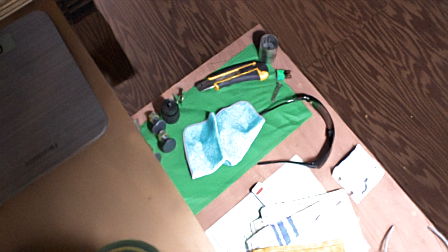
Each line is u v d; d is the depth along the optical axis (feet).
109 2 8.016
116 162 1.954
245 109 3.671
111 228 1.841
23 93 2.027
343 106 7.115
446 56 7.440
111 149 1.978
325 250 3.035
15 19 2.266
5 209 1.878
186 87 3.779
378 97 7.166
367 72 7.349
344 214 3.179
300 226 3.141
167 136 3.559
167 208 1.869
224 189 3.417
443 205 6.462
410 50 7.499
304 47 7.563
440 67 7.359
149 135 3.605
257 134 3.566
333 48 7.543
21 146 1.925
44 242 1.824
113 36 7.727
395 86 7.238
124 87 7.328
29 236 1.835
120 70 7.456
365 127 6.966
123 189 1.905
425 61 7.410
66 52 2.109
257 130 3.551
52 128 1.956
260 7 7.908
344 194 3.300
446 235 6.295
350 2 7.912
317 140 3.567
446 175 6.637
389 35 7.624
